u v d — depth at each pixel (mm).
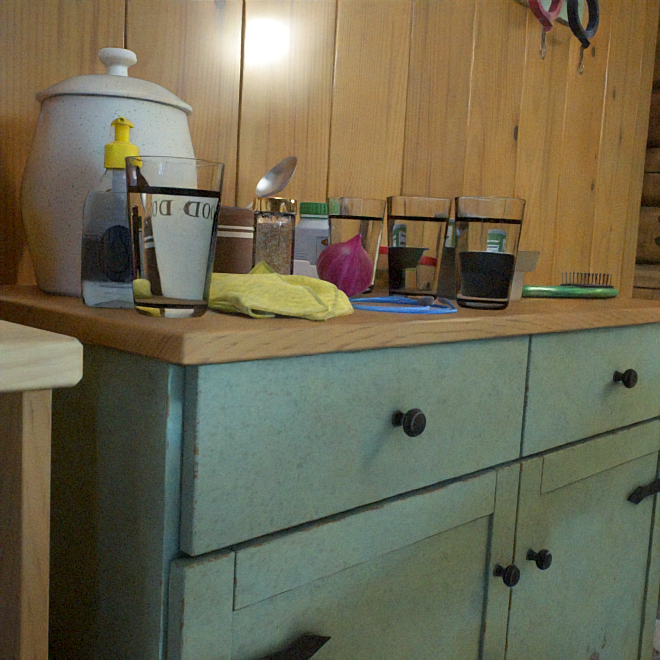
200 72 1075
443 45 1443
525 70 1647
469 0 1483
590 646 1149
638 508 1218
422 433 785
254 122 1151
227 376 598
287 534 666
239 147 1139
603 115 1917
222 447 603
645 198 2125
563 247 1850
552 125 1751
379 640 781
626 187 2052
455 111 1492
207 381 585
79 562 685
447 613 864
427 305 876
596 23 1695
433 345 781
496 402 878
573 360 998
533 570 996
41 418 461
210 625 614
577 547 1079
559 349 968
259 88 1150
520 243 1712
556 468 997
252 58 1135
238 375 606
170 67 1040
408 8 1363
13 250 919
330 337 655
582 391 1026
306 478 673
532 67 1665
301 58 1202
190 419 588
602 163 1941
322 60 1233
